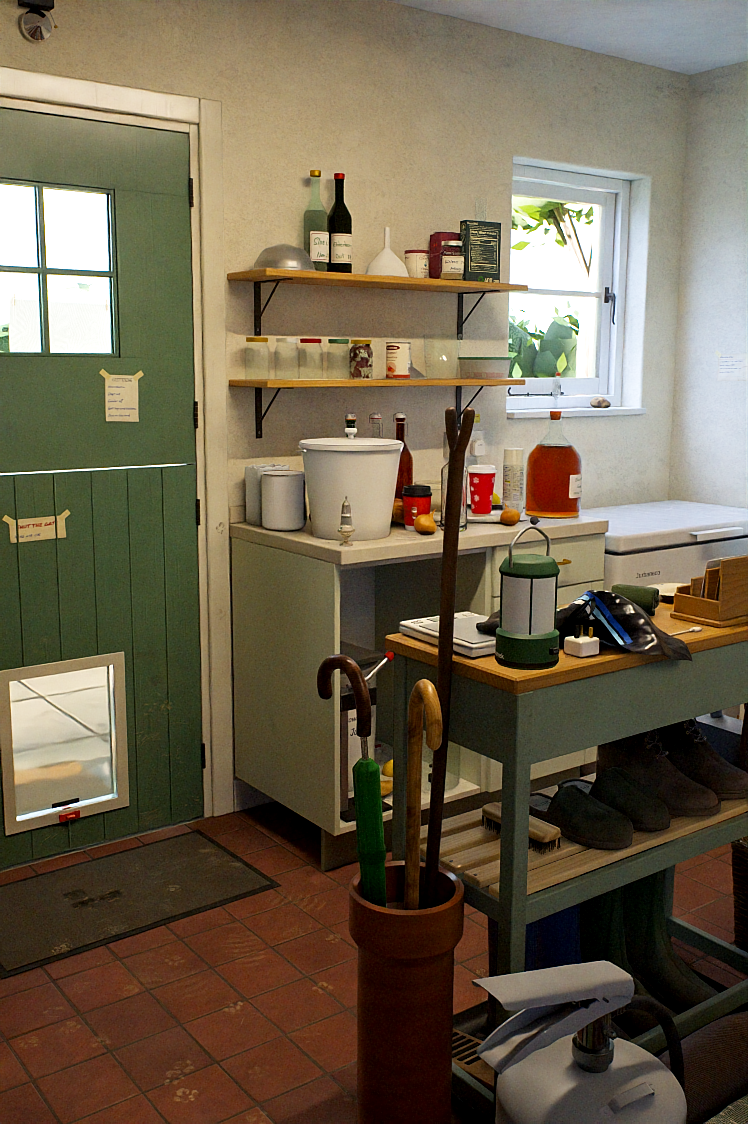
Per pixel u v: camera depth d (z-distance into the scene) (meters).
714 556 3.694
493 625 1.894
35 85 2.756
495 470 3.473
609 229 4.229
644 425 4.311
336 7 3.251
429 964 1.801
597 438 4.164
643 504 4.162
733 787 2.217
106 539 3.057
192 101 3.006
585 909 2.356
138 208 2.979
